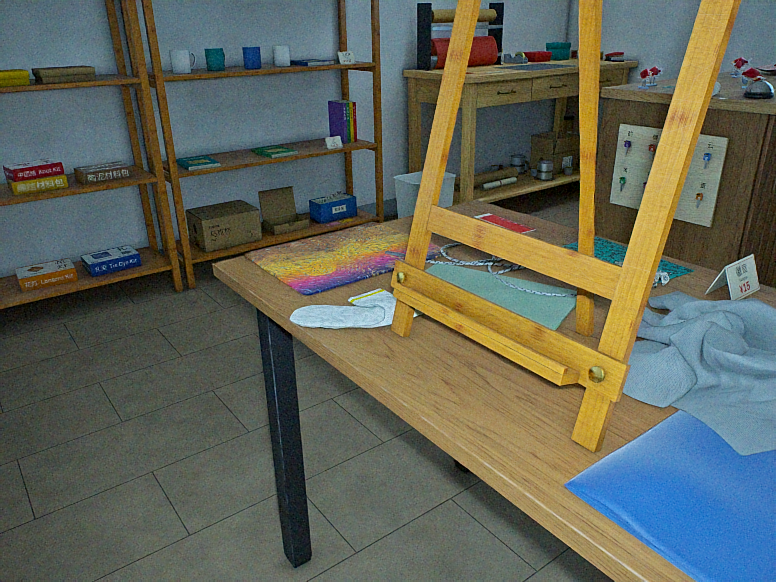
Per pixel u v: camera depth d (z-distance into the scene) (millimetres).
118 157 2912
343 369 859
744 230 2063
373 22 3115
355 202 3513
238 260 1206
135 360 2358
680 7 3772
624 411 731
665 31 3882
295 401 1292
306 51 3305
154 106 2936
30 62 2590
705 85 566
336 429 1944
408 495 1672
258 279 1117
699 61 570
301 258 1199
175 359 2360
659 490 590
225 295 2897
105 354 2404
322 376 2231
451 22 3682
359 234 1325
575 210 4047
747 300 797
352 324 930
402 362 842
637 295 619
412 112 3769
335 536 1544
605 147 2388
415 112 3764
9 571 1462
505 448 672
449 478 1730
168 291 2950
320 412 2029
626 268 628
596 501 593
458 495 1669
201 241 3035
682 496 585
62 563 1481
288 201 3413
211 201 3253
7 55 2536
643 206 613
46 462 1821
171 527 1580
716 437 666
